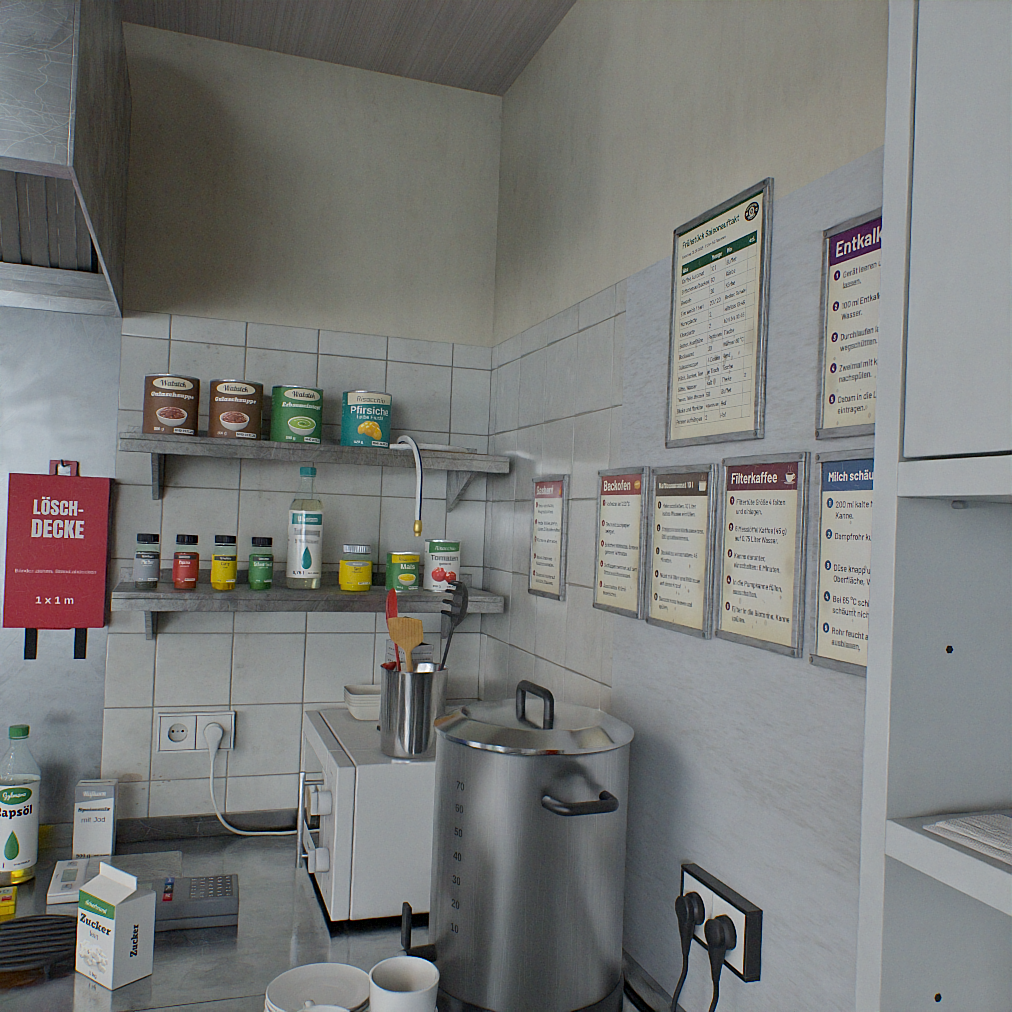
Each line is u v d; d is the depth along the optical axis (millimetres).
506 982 1126
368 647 2075
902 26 515
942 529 514
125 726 1909
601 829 1158
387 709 1617
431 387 2122
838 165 1023
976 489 453
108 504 1849
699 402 1267
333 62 2046
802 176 1083
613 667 1496
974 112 465
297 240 2024
